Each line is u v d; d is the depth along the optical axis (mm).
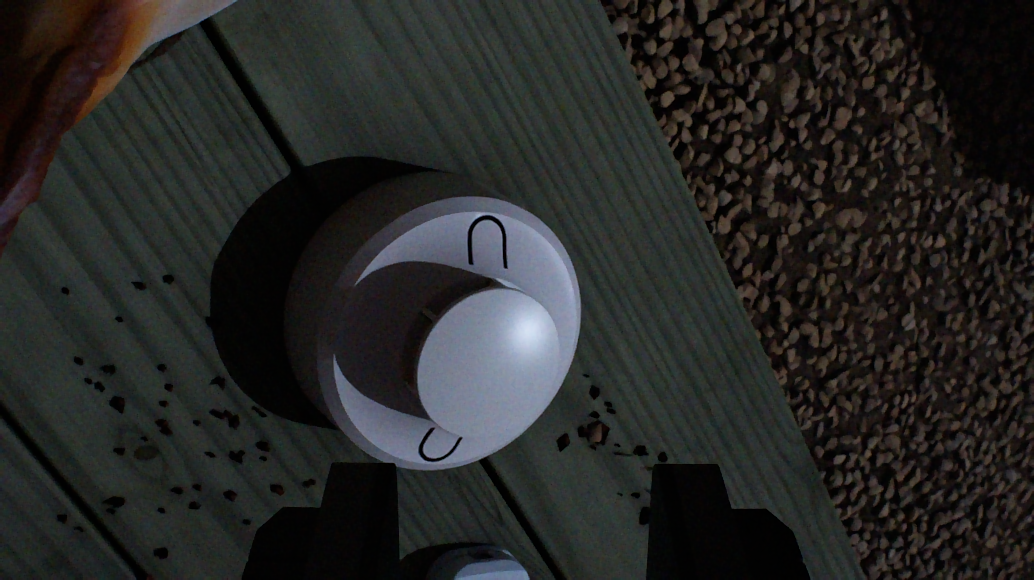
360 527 135
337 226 481
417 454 492
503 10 496
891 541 1856
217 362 487
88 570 488
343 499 140
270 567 135
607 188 540
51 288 451
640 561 608
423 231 467
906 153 1650
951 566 1934
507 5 497
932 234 1709
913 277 1709
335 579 126
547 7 504
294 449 512
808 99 1550
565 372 513
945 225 1711
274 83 466
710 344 588
